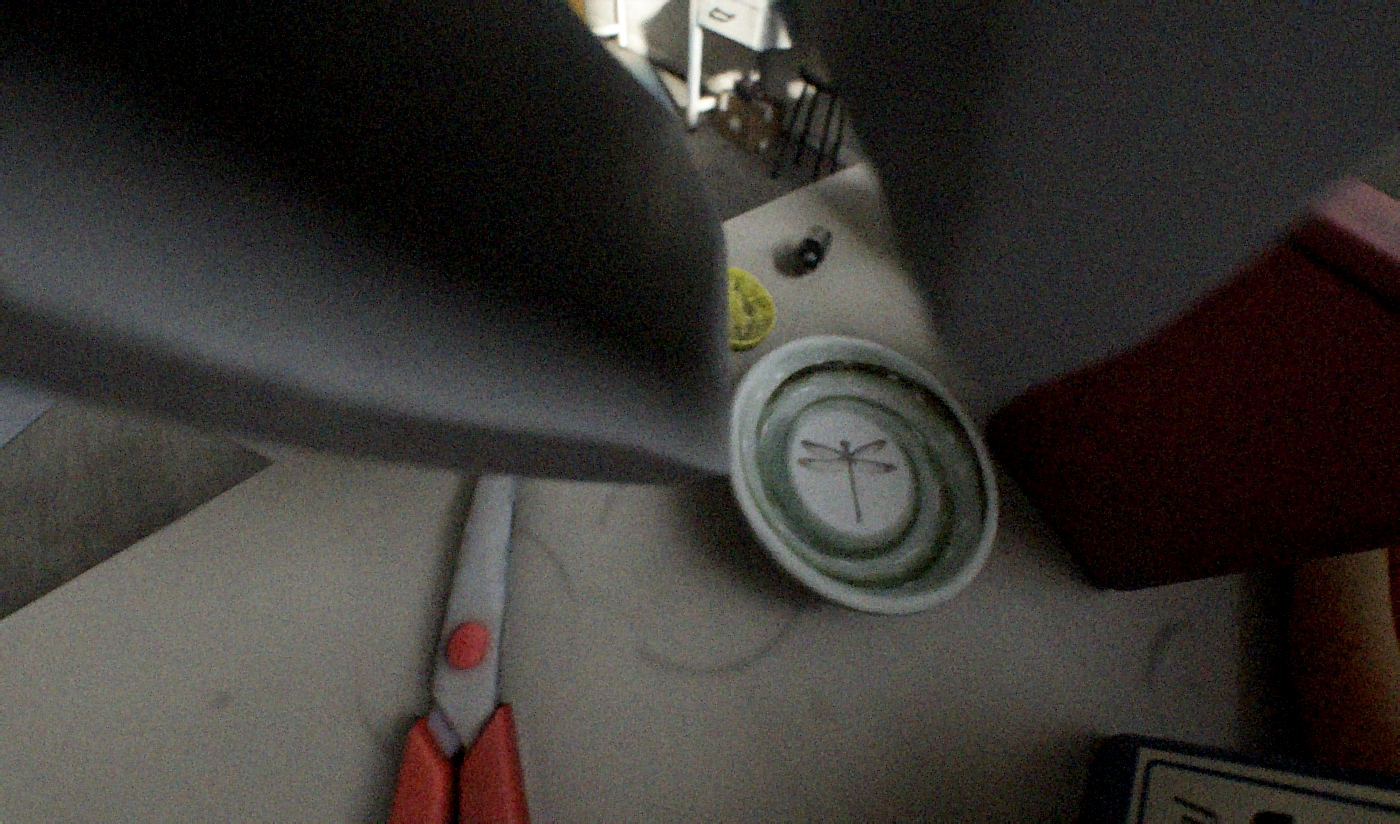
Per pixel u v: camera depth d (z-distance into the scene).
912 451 0.137
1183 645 0.122
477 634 0.091
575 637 0.104
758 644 0.109
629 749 0.092
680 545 0.120
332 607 0.098
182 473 0.842
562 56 0.052
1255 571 0.142
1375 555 0.115
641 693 0.099
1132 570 0.115
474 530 0.106
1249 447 0.083
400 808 0.073
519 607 0.105
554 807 0.085
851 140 1.981
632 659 0.103
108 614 0.088
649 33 2.510
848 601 0.095
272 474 0.113
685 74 2.485
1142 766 0.087
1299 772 0.065
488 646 0.092
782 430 0.135
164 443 0.871
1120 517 0.114
